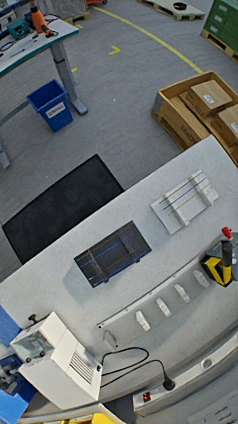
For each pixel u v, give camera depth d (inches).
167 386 15.00
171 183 22.76
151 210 22.50
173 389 14.69
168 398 14.00
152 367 20.84
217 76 48.74
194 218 22.43
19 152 59.75
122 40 64.63
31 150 59.77
